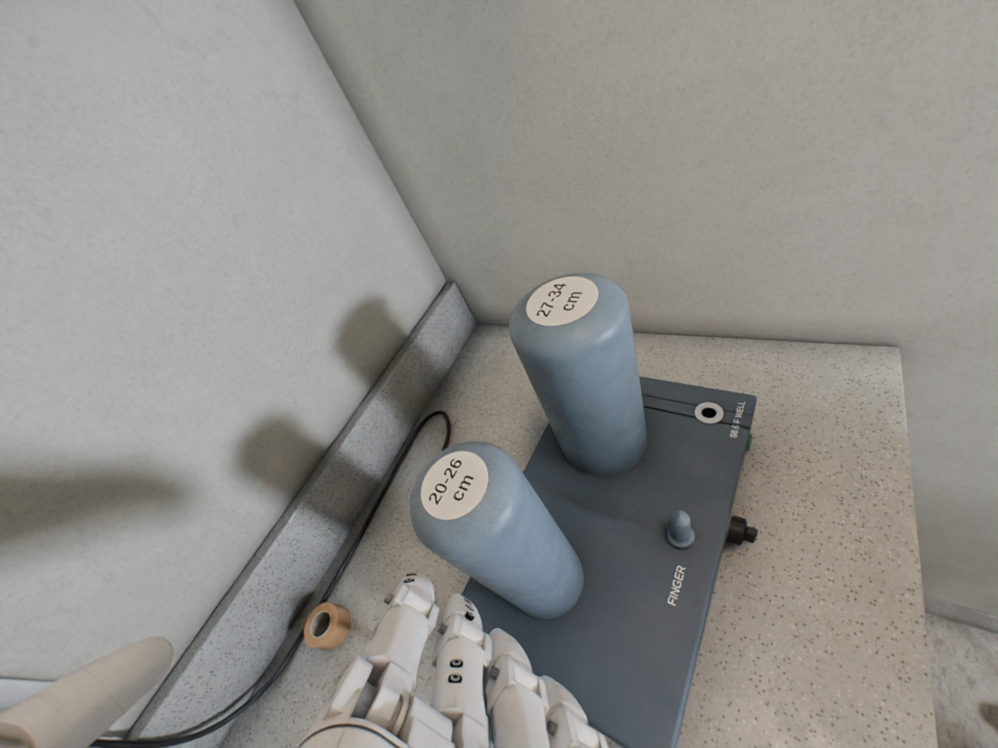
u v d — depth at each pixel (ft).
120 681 0.260
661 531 1.172
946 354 1.433
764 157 1.187
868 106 1.011
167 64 1.126
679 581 1.078
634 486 1.282
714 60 1.061
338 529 1.767
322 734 0.212
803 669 1.044
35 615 1.047
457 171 1.660
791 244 1.351
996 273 1.180
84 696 0.240
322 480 1.663
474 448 0.786
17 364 0.965
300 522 1.601
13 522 0.993
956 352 1.413
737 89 1.089
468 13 1.203
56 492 1.050
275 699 1.477
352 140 1.648
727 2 0.968
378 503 1.857
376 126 1.647
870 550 1.144
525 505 0.746
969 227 1.121
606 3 1.059
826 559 1.166
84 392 1.070
